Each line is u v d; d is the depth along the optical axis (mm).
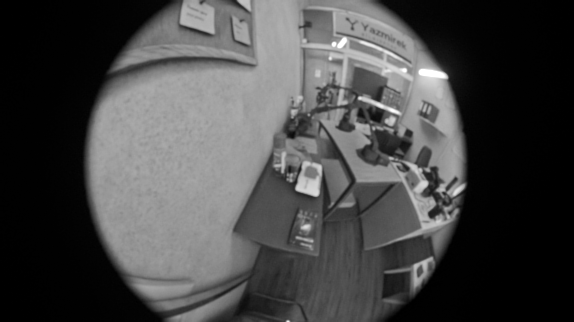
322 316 258
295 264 709
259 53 271
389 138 1270
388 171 489
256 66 286
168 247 97
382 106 1223
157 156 96
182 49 62
